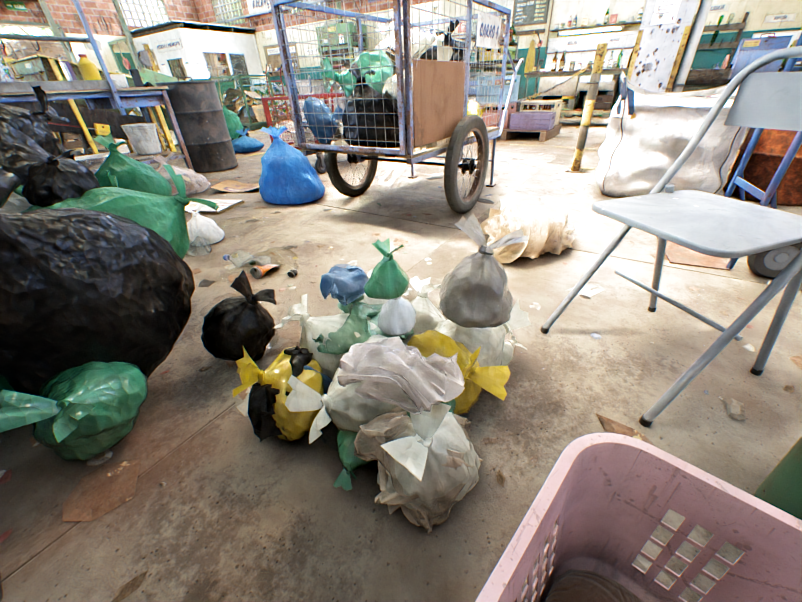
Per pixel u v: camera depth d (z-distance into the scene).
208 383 1.039
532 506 0.449
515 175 3.146
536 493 0.727
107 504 0.736
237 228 2.208
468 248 1.808
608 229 1.960
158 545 0.668
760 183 2.230
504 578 0.385
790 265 0.710
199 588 0.607
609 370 1.022
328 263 1.717
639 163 2.240
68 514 0.721
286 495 0.743
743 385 0.953
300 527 0.687
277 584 0.609
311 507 0.720
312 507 0.720
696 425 0.851
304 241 1.976
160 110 4.674
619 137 2.323
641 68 3.703
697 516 0.487
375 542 0.660
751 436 0.819
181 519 0.708
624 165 2.294
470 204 2.279
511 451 0.812
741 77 0.865
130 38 8.202
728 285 1.402
